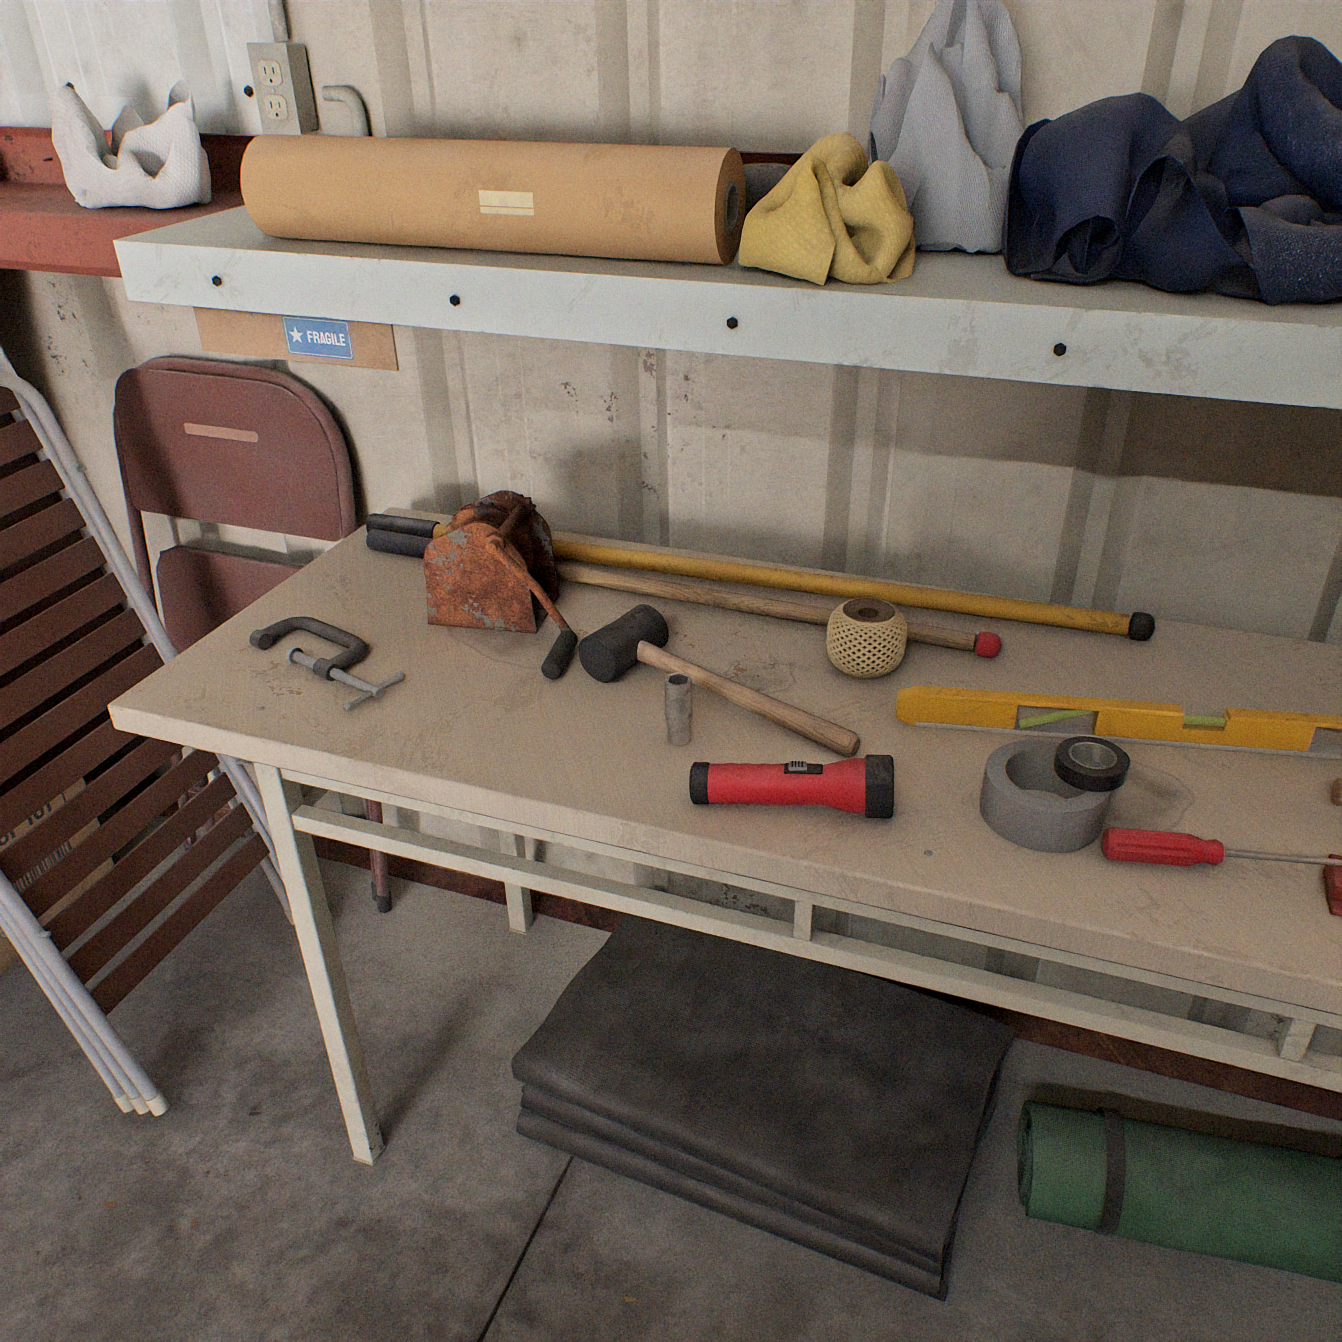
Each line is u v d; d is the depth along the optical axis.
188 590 1.962
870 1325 1.443
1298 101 0.970
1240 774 1.130
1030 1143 1.544
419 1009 1.893
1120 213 1.006
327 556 1.583
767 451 1.530
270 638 1.366
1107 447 1.403
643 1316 1.457
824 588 1.441
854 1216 1.425
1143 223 1.023
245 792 1.918
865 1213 1.420
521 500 1.396
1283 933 0.945
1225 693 1.254
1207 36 1.164
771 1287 1.486
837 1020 1.675
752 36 1.282
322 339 1.302
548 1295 1.482
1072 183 1.013
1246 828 1.059
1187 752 1.162
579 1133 1.632
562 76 1.375
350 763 1.175
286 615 1.439
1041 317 1.010
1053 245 1.060
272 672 1.322
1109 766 1.032
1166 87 1.197
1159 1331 1.431
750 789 1.071
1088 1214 1.497
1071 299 1.022
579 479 1.655
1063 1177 1.499
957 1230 1.549
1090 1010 1.053
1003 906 0.977
